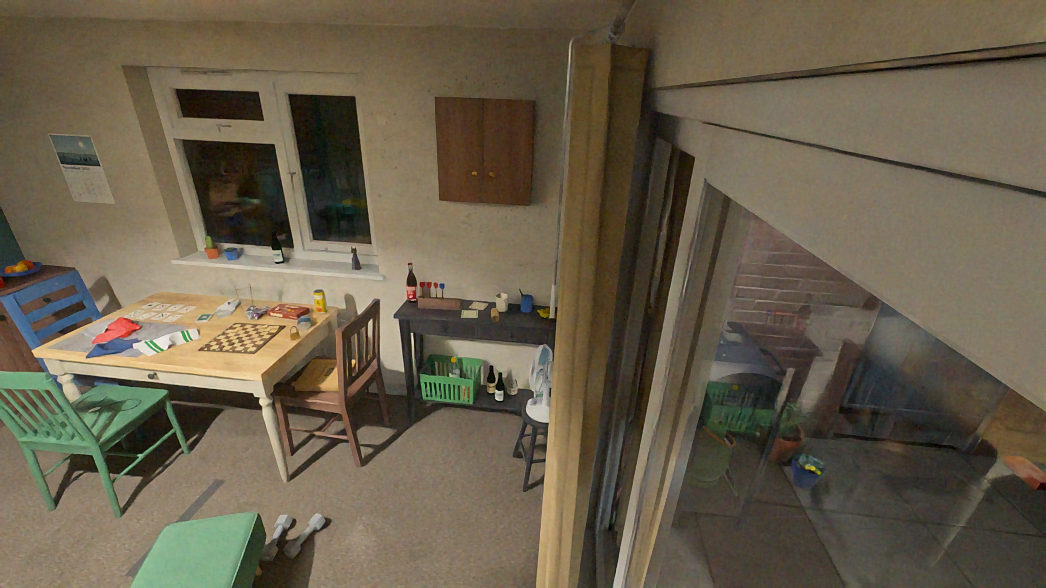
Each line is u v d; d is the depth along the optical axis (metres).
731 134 0.568
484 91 2.318
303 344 2.523
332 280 2.904
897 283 0.263
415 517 2.304
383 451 2.716
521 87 2.288
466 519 2.304
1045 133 0.175
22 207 2.963
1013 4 0.171
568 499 1.547
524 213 2.562
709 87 0.641
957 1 0.198
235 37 2.357
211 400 3.097
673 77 0.801
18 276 2.909
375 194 2.624
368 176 2.761
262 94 2.632
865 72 0.291
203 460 2.603
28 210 2.968
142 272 3.064
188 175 2.917
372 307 2.498
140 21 2.382
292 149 2.749
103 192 2.840
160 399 2.413
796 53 0.344
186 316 2.621
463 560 2.101
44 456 2.590
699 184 0.694
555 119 2.332
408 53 2.287
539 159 2.426
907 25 0.227
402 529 2.239
